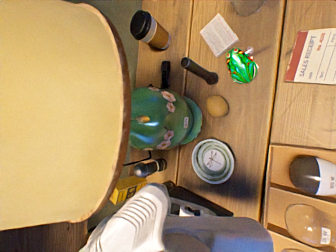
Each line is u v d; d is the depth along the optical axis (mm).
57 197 120
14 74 90
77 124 108
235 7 343
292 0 284
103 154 125
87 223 430
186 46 417
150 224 119
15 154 94
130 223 119
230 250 144
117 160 128
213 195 366
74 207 134
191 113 361
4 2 103
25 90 93
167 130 279
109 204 504
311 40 261
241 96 333
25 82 93
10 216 110
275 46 298
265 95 306
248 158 323
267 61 305
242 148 330
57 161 107
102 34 134
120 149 127
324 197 244
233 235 149
